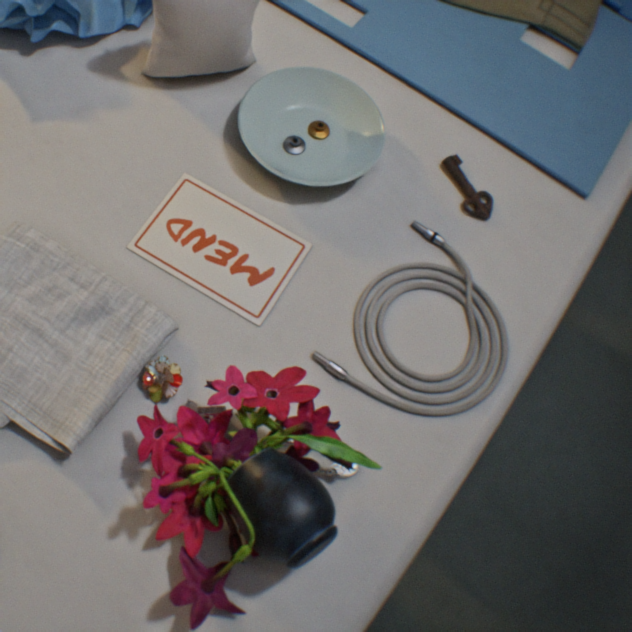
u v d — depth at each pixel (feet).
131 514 1.663
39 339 1.792
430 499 1.696
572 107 2.208
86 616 1.560
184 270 1.936
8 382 1.749
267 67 2.252
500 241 2.013
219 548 1.636
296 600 1.589
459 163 2.098
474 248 2.000
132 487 1.691
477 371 1.832
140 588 1.591
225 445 1.606
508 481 4.157
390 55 2.264
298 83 2.157
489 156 2.139
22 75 2.206
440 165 2.117
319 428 1.589
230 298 1.906
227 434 1.754
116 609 1.569
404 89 2.237
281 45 2.294
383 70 2.266
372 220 2.028
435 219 2.036
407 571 3.923
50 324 1.805
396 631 3.778
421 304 1.921
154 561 1.619
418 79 2.227
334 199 2.053
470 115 2.174
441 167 2.115
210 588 1.533
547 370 4.472
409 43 2.290
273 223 2.008
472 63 2.266
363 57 2.286
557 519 4.059
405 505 1.689
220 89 2.207
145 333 1.792
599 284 4.752
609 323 4.627
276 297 1.912
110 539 1.637
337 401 1.798
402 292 1.923
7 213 1.997
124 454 1.724
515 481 4.158
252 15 2.063
